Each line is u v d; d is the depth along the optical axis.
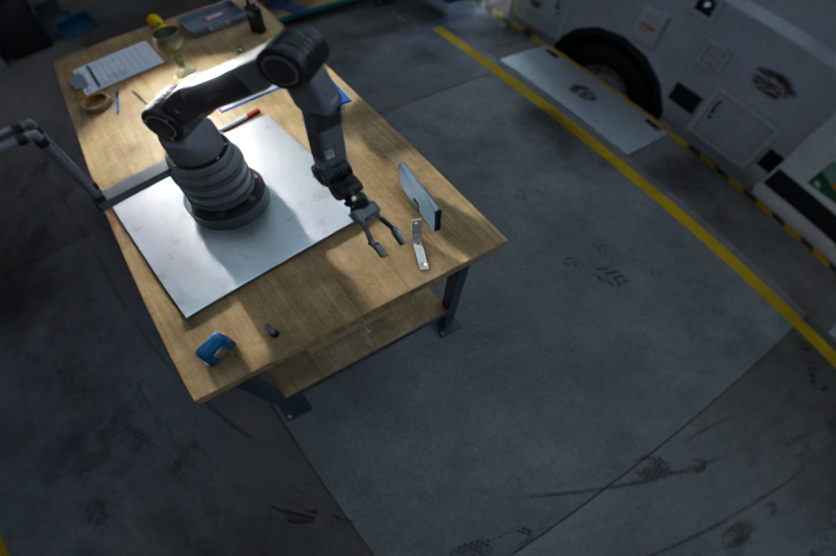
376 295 1.030
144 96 1.365
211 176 0.947
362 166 1.222
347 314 1.005
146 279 1.034
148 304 1.002
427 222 1.114
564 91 2.583
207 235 1.089
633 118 2.488
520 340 1.803
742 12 1.817
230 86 0.677
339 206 1.141
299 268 1.060
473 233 1.122
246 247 1.074
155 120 0.797
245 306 1.007
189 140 0.868
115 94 1.372
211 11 1.608
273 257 1.062
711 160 2.362
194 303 0.997
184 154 0.881
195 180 0.943
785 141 2.015
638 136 2.413
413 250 1.093
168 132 0.824
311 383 1.447
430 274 1.061
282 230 1.101
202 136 0.890
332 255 1.080
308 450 1.569
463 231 1.124
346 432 1.606
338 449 1.574
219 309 1.002
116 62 1.457
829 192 1.872
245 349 0.957
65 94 1.378
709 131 2.344
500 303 1.883
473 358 1.761
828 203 1.905
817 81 1.723
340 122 0.738
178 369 0.928
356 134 1.283
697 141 2.464
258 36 1.533
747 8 1.796
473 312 1.860
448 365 1.745
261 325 0.986
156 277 1.037
